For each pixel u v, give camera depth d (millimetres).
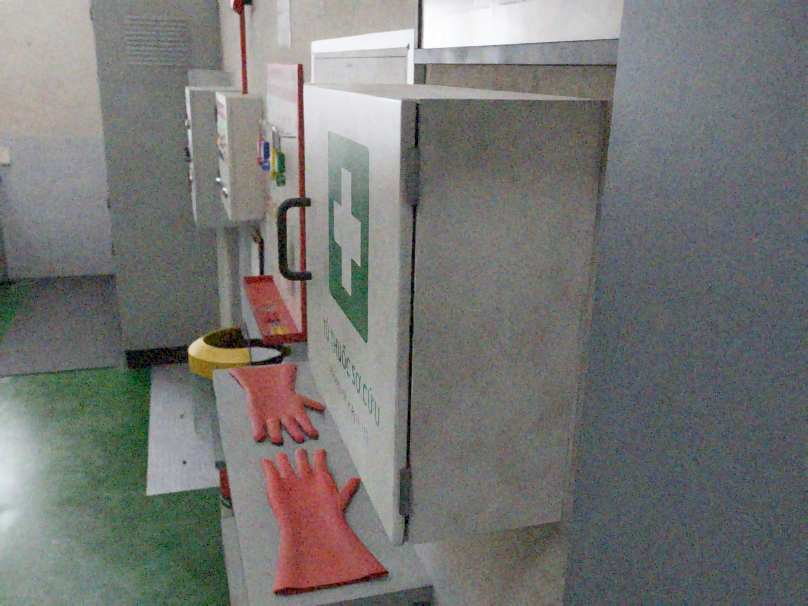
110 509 2896
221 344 2038
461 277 508
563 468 580
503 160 492
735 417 273
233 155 2355
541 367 548
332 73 1253
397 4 932
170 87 3879
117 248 4035
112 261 6069
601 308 356
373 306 564
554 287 531
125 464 3221
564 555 603
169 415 3678
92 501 2946
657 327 315
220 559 2619
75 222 5905
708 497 291
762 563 265
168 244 4105
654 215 312
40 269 5932
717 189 275
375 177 534
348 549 998
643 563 336
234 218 2401
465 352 526
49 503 2926
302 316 1759
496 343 531
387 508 563
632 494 341
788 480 251
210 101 2835
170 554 2639
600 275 355
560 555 609
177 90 3893
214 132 2871
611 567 363
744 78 258
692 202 288
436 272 502
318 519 1070
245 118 2323
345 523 1054
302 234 1702
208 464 3237
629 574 348
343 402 696
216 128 2869
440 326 515
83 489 3027
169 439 3447
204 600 2417
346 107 606
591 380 369
